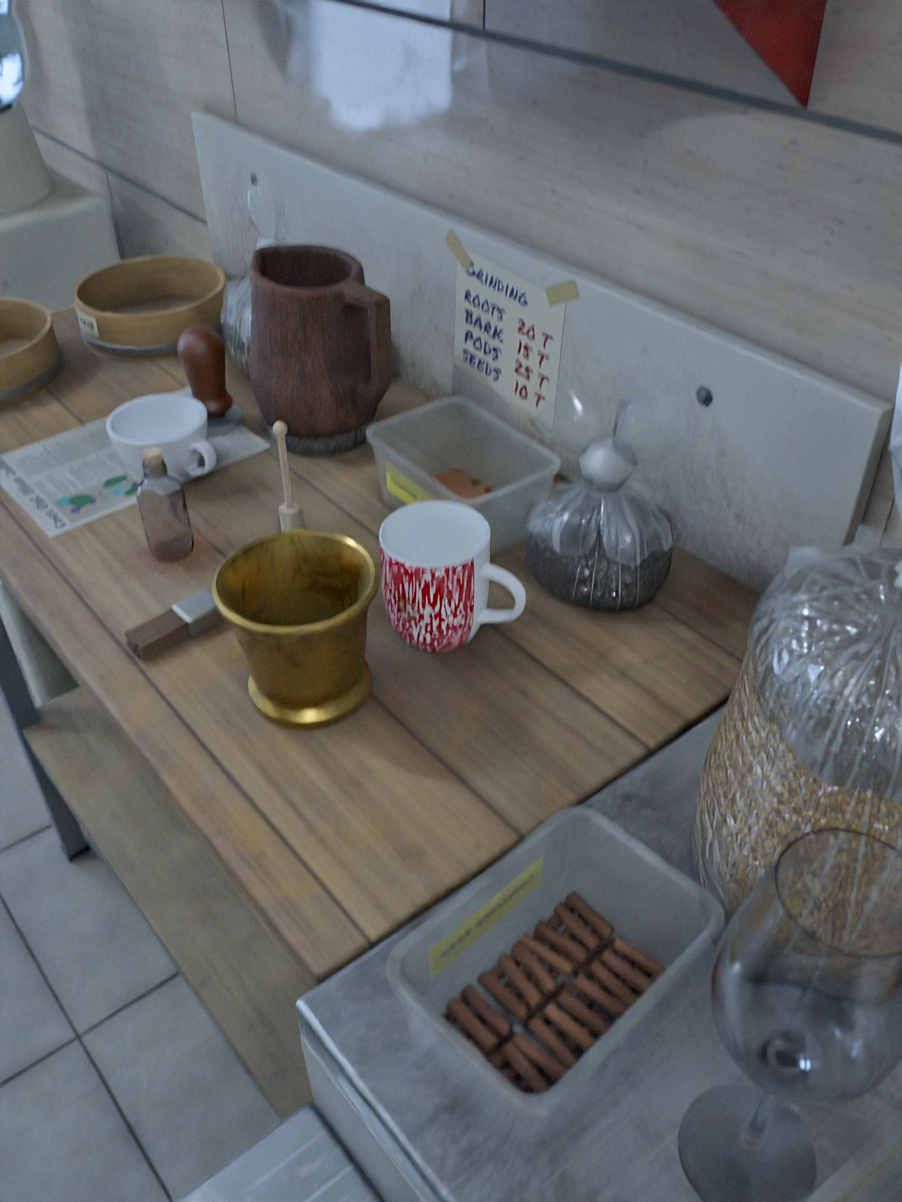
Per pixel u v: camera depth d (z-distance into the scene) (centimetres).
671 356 83.8
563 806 70.0
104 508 97.4
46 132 178.5
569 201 88.3
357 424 103.1
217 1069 147.4
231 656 81.6
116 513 96.8
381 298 93.4
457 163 97.6
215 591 71.0
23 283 146.1
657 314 83.1
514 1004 56.7
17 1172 136.2
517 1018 56.3
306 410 99.5
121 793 145.4
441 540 83.8
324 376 98.1
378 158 106.9
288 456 104.3
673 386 85.0
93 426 109.1
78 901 169.0
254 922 129.4
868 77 63.8
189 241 150.9
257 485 100.3
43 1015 153.6
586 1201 50.8
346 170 111.4
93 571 90.0
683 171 77.8
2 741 196.4
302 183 116.6
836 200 69.0
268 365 98.6
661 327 83.3
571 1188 51.2
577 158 85.5
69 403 113.1
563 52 82.2
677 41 73.5
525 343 97.4
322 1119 65.8
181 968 124.6
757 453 80.9
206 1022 152.9
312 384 98.2
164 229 156.1
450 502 81.4
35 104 177.2
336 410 100.1
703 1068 55.9
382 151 105.9
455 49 91.4
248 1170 63.2
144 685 79.1
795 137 69.4
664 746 75.1
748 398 79.3
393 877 65.6
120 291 131.4
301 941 62.1
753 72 69.8
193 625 82.5
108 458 104.2
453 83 93.4
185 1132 140.5
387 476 93.8
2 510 97.3
